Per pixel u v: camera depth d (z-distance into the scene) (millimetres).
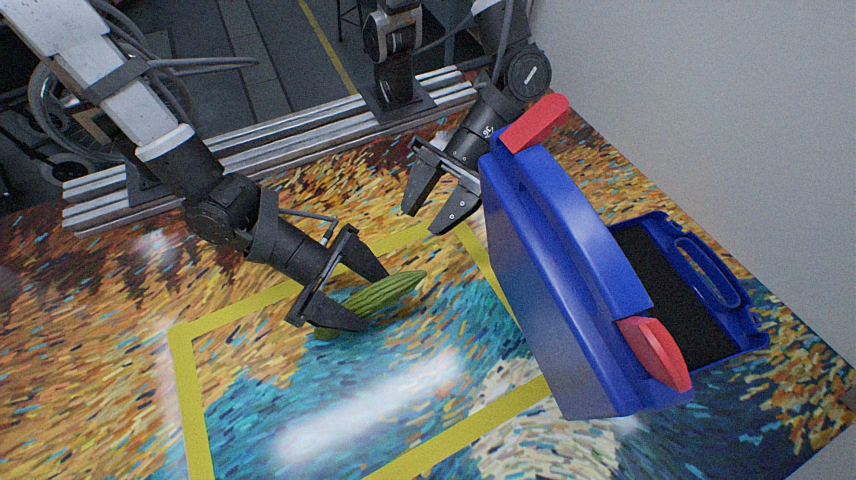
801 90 453
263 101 2219
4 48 1386
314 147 698
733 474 450
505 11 372
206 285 581
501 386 503
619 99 694
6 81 1446
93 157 1734
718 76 529
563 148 747
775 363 521
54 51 297
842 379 510
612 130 736
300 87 2295
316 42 2562
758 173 531
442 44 2557
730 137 546
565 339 285
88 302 565
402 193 682
